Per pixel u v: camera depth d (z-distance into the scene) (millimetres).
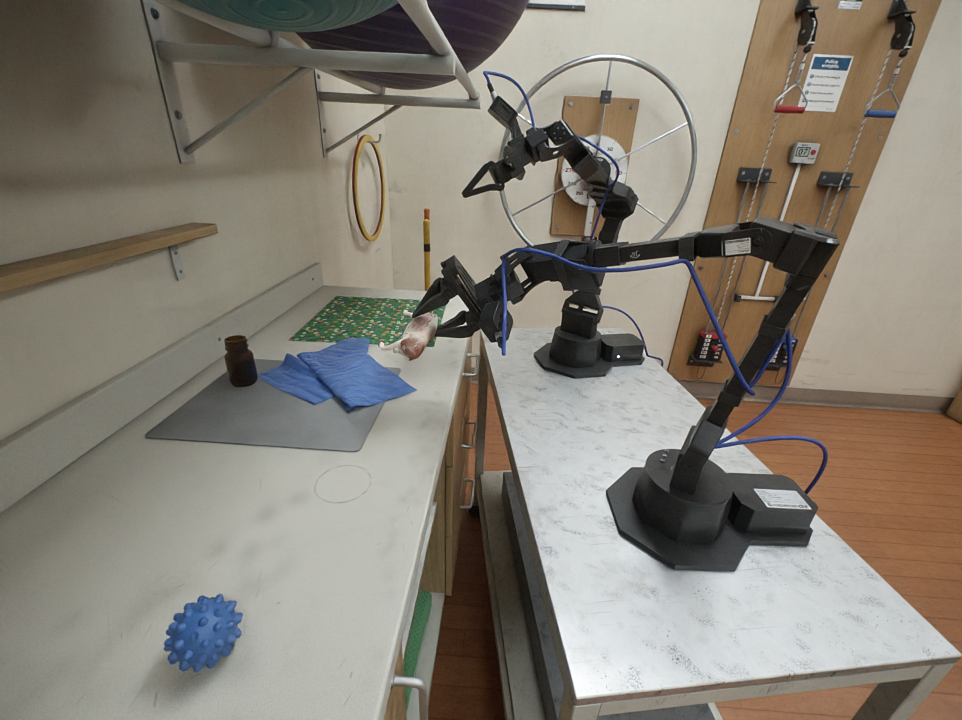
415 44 859
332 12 462
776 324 506
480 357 1380
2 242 532
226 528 527
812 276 468
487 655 1228
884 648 511
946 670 520
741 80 1920
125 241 672
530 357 1190
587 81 1963
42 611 426
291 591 457
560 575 580
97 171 648
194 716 355
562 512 681
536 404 970
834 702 1161
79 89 614
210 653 369
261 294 1091
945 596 1467
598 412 952
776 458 2113
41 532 509
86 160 630
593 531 650
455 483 1163
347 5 457
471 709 1108
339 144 1413
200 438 676
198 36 835
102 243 653
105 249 621
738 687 479
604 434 878
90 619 422
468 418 1544
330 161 1478
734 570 597
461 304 1324
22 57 541
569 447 833
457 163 2135
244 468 624
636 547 627
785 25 1827
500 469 1946
